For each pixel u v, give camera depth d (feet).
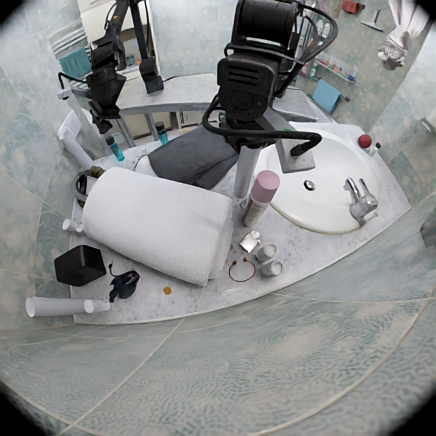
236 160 1.592
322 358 0.182
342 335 0.220
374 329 0.170
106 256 1.185
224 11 2.869
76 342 0.436
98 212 0.952
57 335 0.475
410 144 1.255
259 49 0.363
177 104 2.148
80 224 1.102
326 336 0.251
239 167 1.103
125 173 1.120
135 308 1.022
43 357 0.193
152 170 1.580
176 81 2.526
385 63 1.026
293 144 0.487
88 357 0.306
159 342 0.519
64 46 2.023
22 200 0.686
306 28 2.845
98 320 0.935
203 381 0.219
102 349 0.406
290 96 2.359
